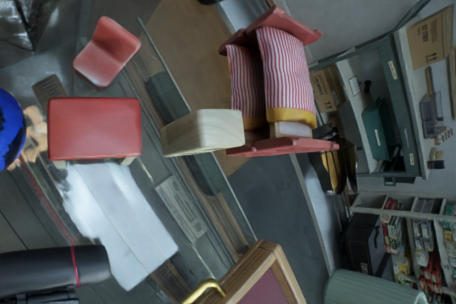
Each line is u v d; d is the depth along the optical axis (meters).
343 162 0.299
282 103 0.184
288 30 0.192
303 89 0.190
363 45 1.364
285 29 0.191
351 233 0.335
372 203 2.035
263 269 0.231
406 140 1.104
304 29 0.188
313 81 1.554
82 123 0.140
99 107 0.145
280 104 0.185
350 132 1.886
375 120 1.298
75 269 0.148
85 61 0.163
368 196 2.041
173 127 0.184
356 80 1.373
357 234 0.325
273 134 0.192
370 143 1.421
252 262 0.241
